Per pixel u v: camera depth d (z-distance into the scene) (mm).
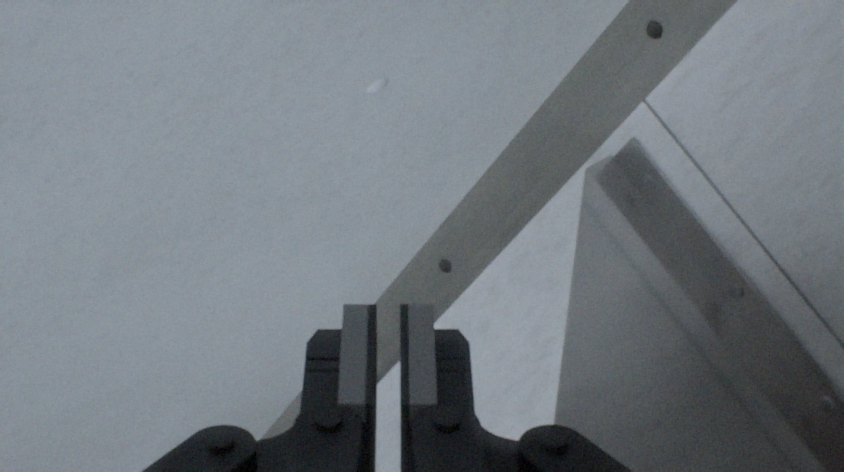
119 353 1095
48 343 983
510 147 1164
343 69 851
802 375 1039
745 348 1048
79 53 656
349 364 276
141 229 895
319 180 1001
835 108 933
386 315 1384
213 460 250
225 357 1276
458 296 1292
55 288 899
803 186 976
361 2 783
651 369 1006
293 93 841
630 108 1055
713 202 1038
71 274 894
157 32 682
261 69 787
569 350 986
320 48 806
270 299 1193
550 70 1059
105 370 1114
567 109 1101
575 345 990
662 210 1071
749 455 1003
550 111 1115
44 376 1041
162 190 858
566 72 1082
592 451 252
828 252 983
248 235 1020
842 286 986
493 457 259
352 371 274
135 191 836
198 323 1141
